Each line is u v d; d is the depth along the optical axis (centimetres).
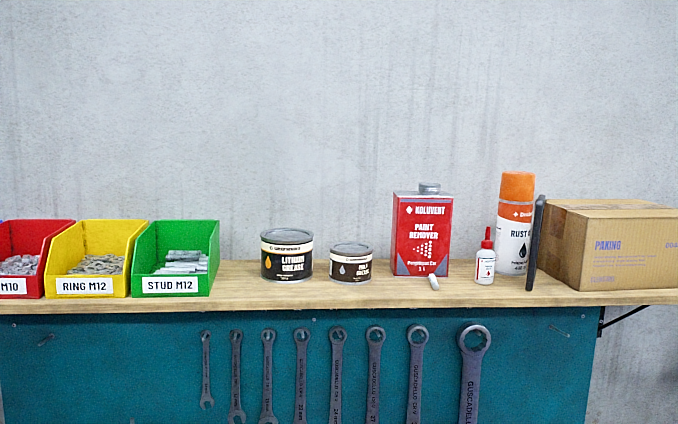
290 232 105.8
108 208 109.4
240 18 104.8
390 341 117.4
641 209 105.8
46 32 101.7
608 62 114.0
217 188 110.8
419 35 108.9
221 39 105.2
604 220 97.8
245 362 114.9
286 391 117.2
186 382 114.4
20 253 106.4
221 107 107.7
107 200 109.1
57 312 88.3
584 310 120.7
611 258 99.6
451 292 97.9
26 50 102.0
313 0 105.5
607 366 128.8
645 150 118.8
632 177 119.8
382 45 108.5
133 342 111.4
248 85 107.4
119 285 90.5
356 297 93.9
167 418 115.6
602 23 112.2
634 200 115.7
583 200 114.1
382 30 107.9
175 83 105.9
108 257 103.7
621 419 132.3
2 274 94.0
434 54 109.9
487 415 123.5
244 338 113.8
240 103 107.9
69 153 106.5
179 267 100.0
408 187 115.0
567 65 113.2
